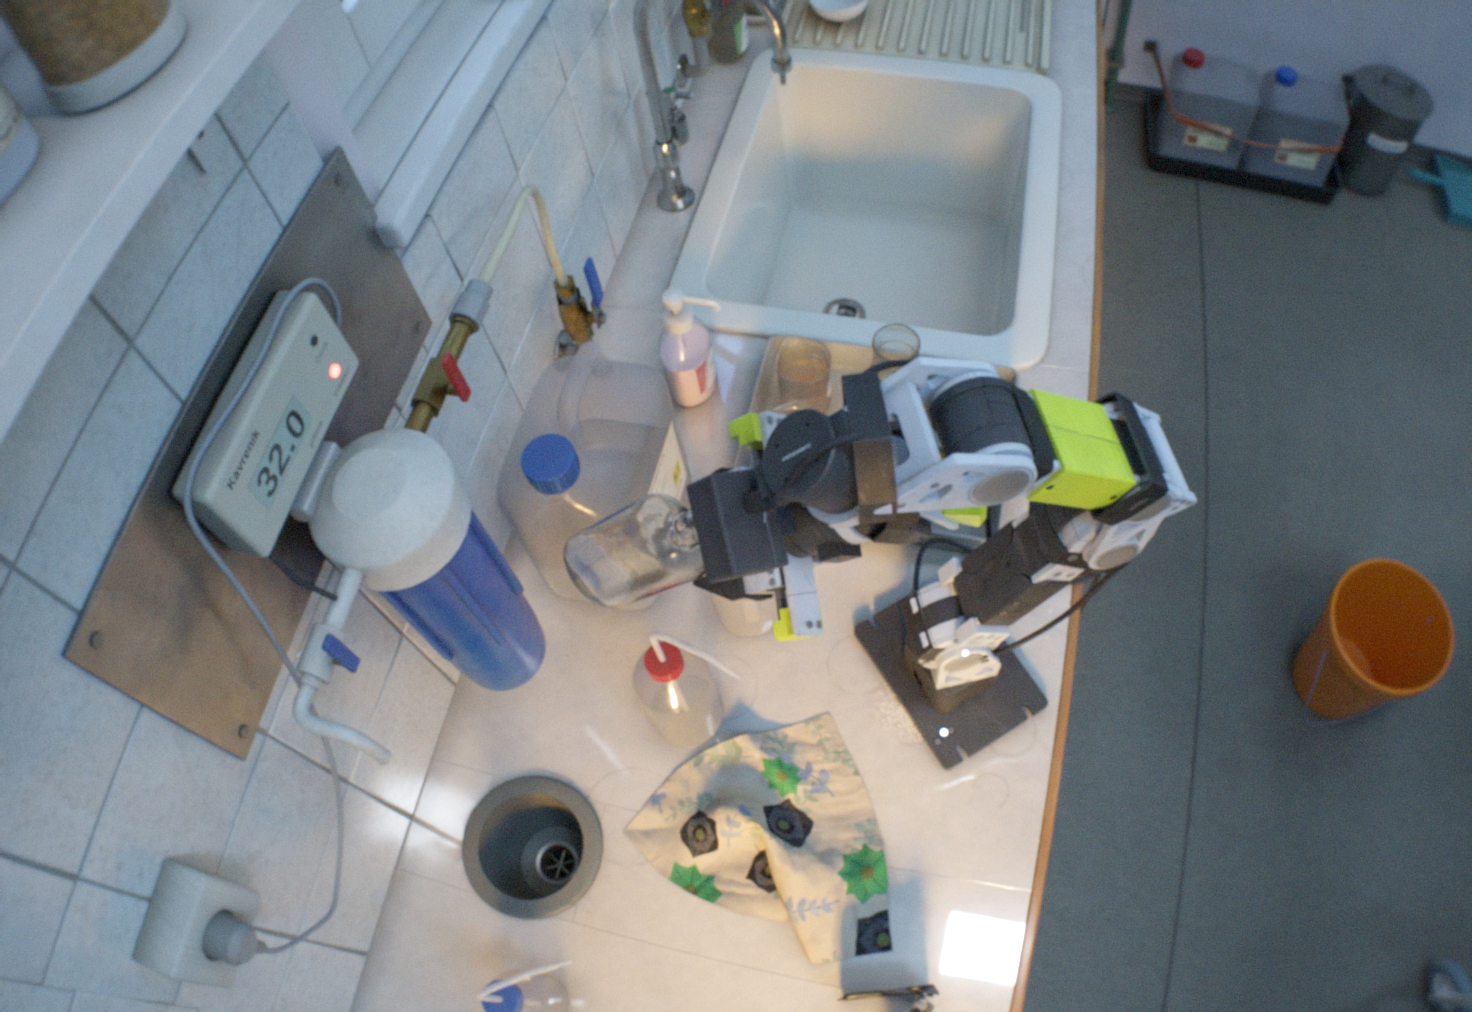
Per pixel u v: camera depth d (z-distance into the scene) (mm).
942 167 1612
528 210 1057
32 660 500
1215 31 2337
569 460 897
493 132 945
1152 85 2559
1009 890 913
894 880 932
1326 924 1573
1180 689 1831
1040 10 1525
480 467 1057
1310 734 1748
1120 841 1711
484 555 817
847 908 914
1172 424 2110
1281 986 1535
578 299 1124
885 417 598
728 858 959
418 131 828
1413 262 2258
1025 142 1474
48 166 343
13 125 327
